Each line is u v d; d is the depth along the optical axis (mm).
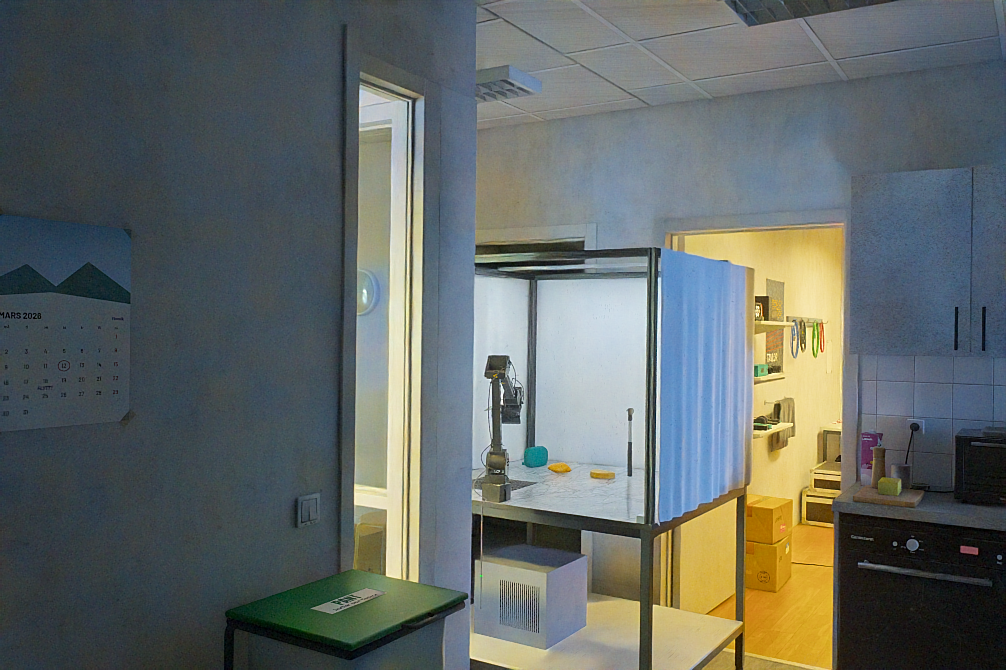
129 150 1914
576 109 4505
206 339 2095
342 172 2491
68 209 1797
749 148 4154
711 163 4253
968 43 3415
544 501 3463
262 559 2254
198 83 2067
